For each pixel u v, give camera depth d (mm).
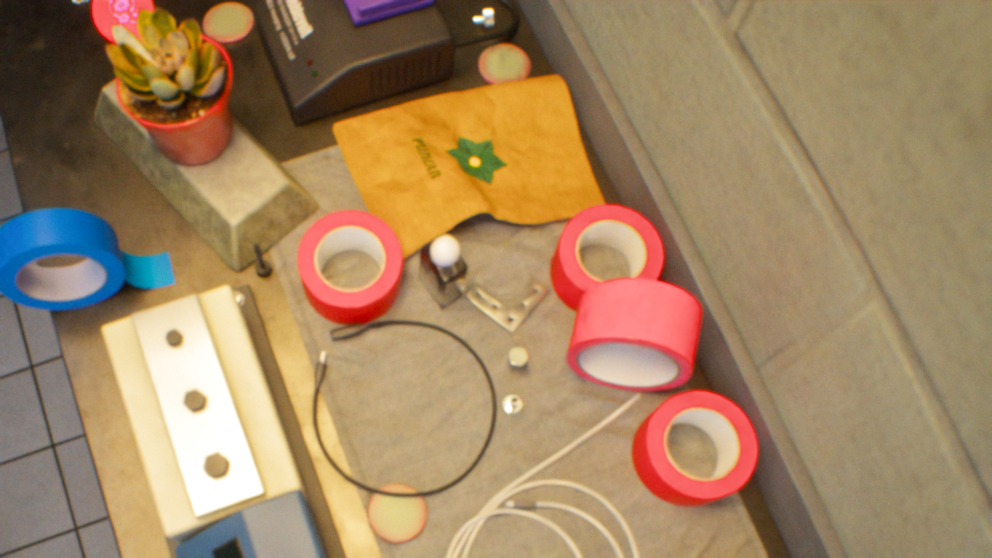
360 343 722
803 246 545
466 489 691
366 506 687
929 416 480
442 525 683
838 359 551
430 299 732
